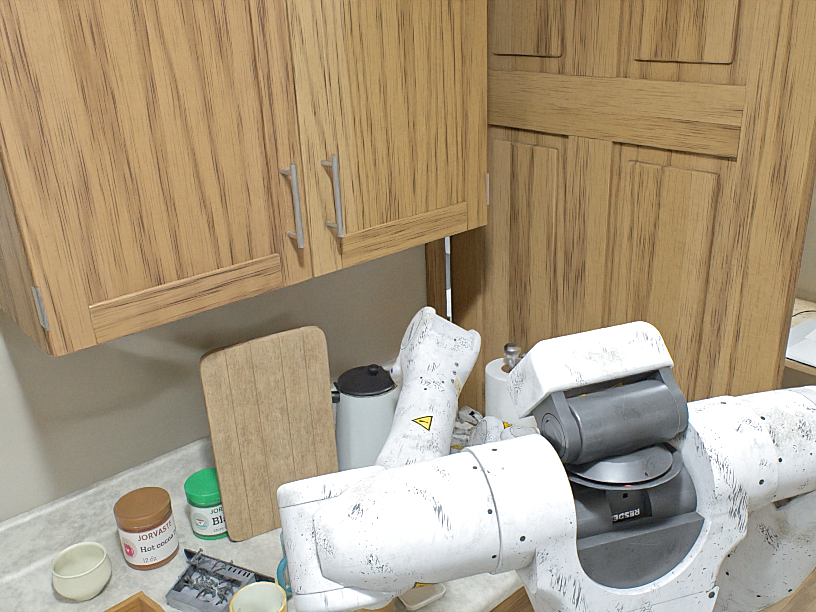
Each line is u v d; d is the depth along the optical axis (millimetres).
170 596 1211
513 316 1708
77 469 1354
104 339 999
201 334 1445
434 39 1238
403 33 1194
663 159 1308
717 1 1151
